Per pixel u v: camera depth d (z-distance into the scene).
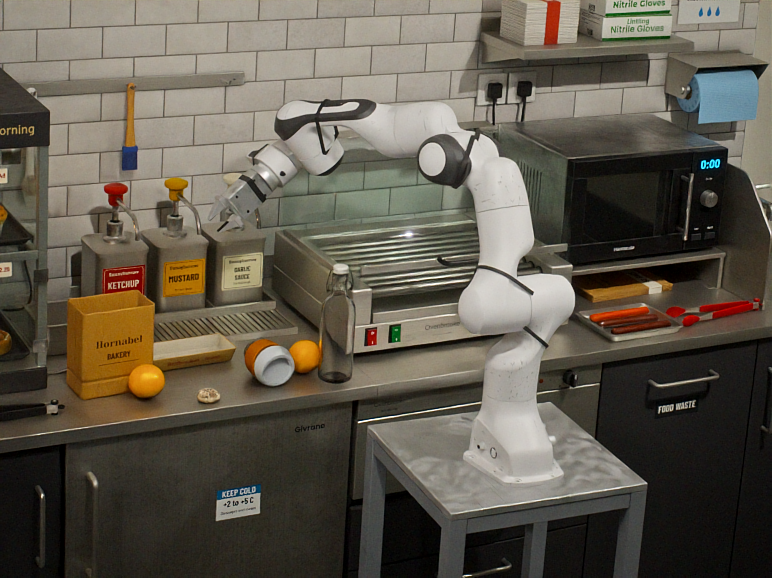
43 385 3.758
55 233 4.215
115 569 3.731
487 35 4.617
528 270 4.274
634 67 4.921
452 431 3.839
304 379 3.916
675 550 4.508
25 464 3.569
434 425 3.862
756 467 4.573
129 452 3.678
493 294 3.590
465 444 3.781
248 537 3.872
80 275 4.278
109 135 4.219
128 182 4.276
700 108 4.897
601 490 3.618
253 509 3.860
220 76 4.314
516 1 4.532
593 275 4.660
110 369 3.737
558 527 4.298
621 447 4.331
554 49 4.505
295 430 3.861
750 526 4.617
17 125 3.587
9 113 3.573
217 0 4.267
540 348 3.660
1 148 3.583
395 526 4.059
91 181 4.228
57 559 3.658
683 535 4.508
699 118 4.904
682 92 4.913
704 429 4.450
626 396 4.297
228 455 3.795
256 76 4.371
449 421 3.888
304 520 3.933
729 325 4.431
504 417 3.663
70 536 3.660
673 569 4.522
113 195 4.079
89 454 3.634
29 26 4.058
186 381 3.857
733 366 4.443
